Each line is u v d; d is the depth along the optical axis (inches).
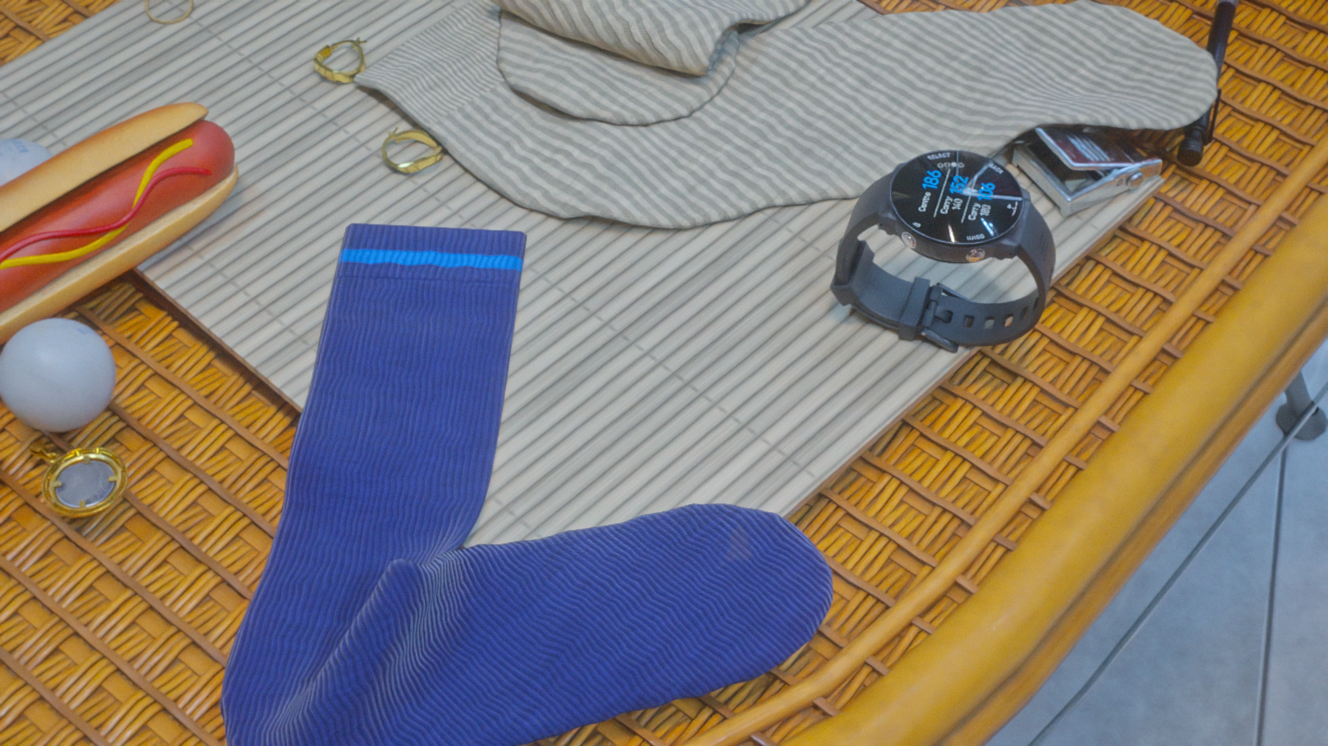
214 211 27.66
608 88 28.75
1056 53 29.93
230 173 27.14
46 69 29.68
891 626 23.78
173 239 26.83
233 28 30.32
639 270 26.90
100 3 32.02
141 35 30.21
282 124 28.87
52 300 25.81
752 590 23.35
